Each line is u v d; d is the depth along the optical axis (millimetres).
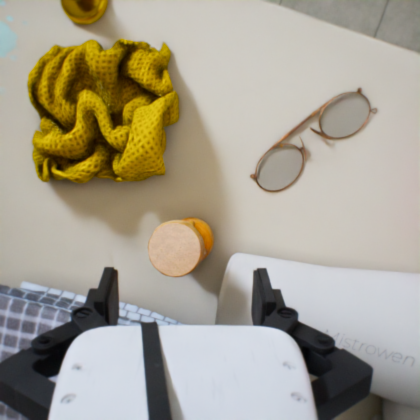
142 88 394
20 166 408
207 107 395
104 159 378
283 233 392
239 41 392
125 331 226
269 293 269
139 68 375
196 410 177
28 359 231
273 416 178
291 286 332
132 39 398
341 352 241
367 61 384
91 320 246
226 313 335
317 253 390
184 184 398
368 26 1200
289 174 391
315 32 387
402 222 385
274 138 391
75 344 218
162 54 388
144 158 355
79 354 210
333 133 387
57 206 406
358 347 315
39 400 207
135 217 401
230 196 395
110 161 387
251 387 191
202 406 179
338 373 227
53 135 375
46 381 217
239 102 393
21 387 214
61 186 405
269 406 183
